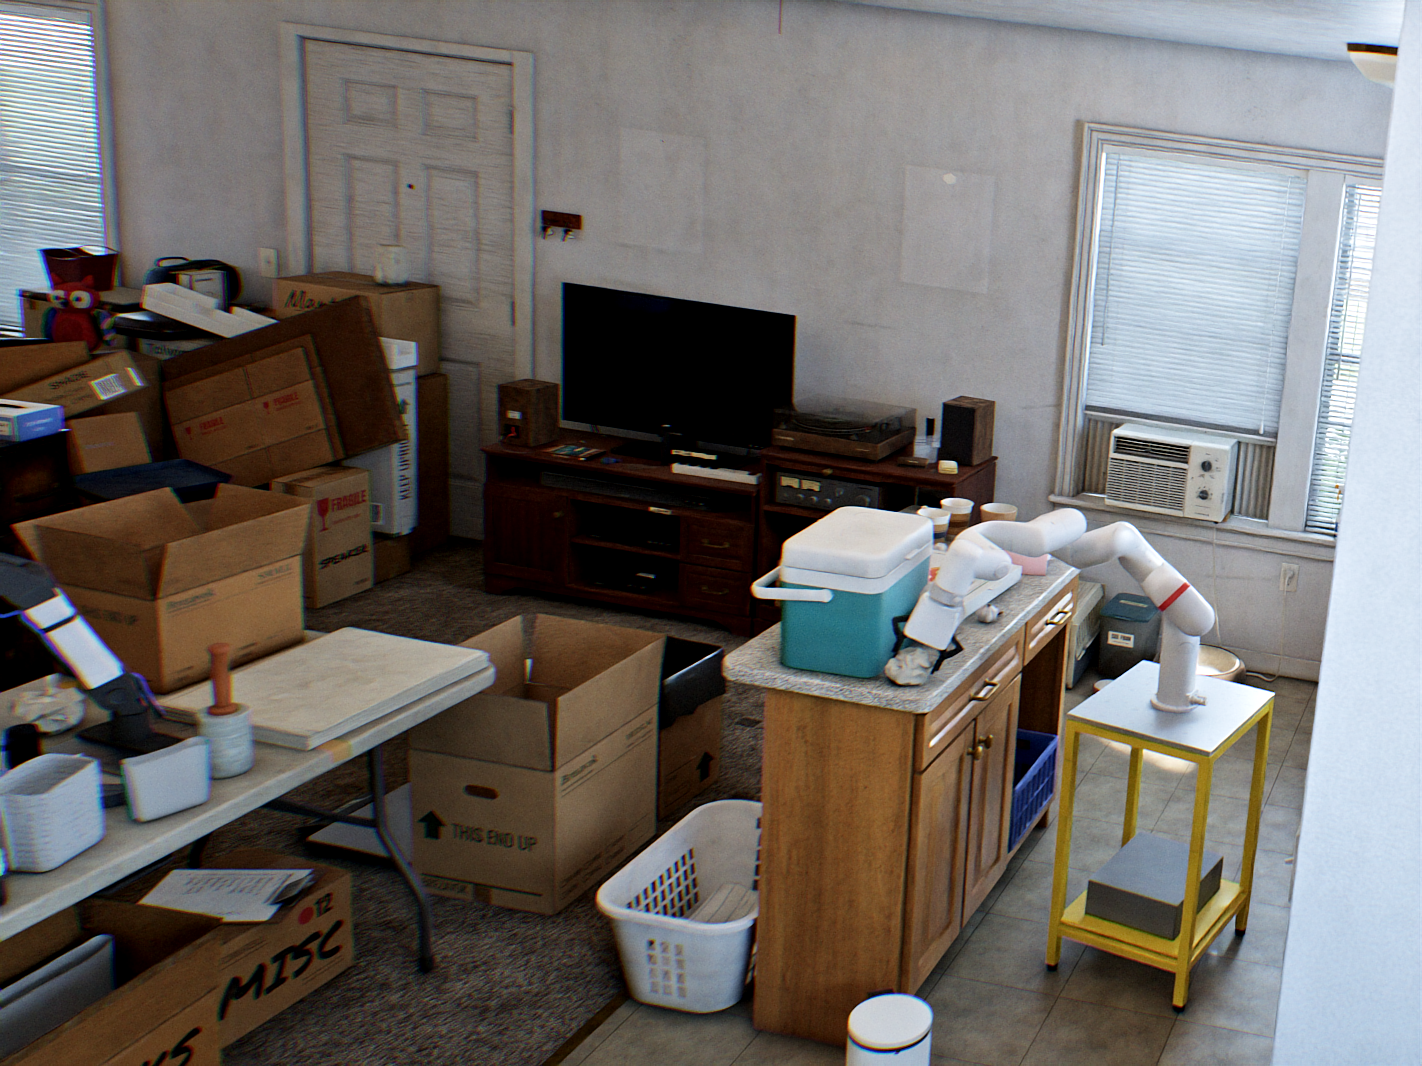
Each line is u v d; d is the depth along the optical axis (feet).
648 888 11.871
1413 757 6.917
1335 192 18.076
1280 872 14.526
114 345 19.406
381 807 11.158
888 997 10.403
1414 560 6.715
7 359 16.894
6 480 14.017
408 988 11.274
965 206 18.795
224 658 9.262
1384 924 7.118
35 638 14.556
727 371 18.860
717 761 14.894
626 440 19.657
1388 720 6.895
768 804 10.868
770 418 18.913
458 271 19.980
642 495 18.598
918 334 19.243
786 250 19.253
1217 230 18.493
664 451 18.695
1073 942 12.924
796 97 18.802
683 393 19.009
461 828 12.310
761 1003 11.242
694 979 11.252
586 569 19.147
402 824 13.193
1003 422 19.335
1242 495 19.357
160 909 10.059
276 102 19.816
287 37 19.523
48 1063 8.800
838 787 10.757
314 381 18.352
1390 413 6.587
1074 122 18.375
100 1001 9.071
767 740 10.757
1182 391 18.983
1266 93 17.973
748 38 18.728
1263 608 19.375
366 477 18.370
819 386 19.588
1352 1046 7.281
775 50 18.712
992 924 13.045
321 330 18.391
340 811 13.320
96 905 10.099
